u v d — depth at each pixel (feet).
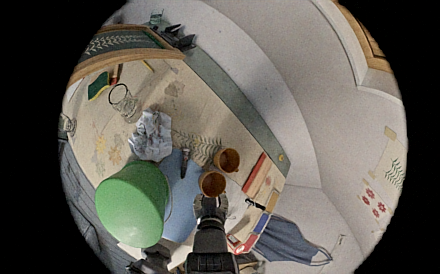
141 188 0.383
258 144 1.835
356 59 0.178
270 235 2.769
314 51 0.457
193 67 1.238
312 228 2.045
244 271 1.612
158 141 0.921
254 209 1.687
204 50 1.385
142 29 0.481
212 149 1.334
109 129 0.605
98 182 0.441
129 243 0.218
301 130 1.722
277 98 1.537
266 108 1.831
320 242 1.477
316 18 0.170
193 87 1.227
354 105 0.426
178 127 1.106
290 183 3.805
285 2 0.192
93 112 0.418
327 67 0.468
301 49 0.555
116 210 0.246
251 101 1.893
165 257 0.764
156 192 0.519
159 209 0.423
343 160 0.950
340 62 0.316
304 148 2.004
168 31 0.810
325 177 1.949
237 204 1.483
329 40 0.252
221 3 0.490
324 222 1.878
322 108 0.900
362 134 0.455
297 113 1.520
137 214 0.324
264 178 1.754
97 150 0.484
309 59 0.576
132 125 0.791
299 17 0.263
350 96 0.423
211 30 1.004
